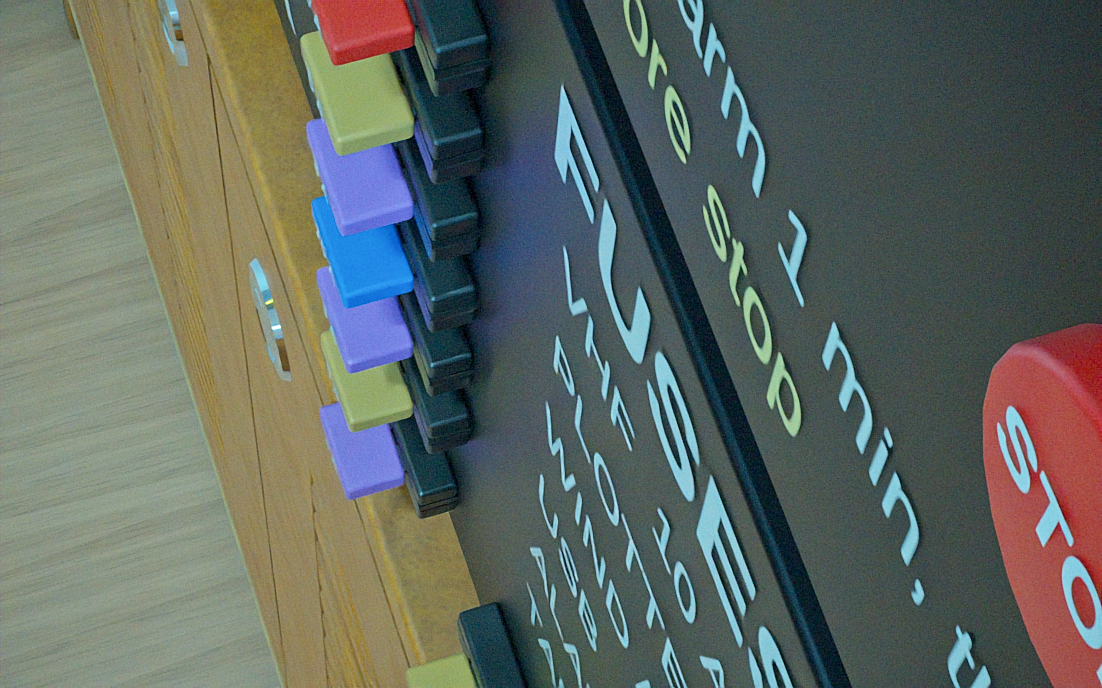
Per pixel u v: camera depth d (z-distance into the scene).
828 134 0.247
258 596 1.100
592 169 0.345
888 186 0.234
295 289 0.609
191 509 1.220
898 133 0.228
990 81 0.204
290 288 0.615
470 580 0.583
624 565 0.400
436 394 0.491
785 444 0.292
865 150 0.238
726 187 0.286
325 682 0.863
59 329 1.251
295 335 0.635
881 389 0.253
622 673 0.427
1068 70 0.190
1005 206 0.209
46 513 1.217
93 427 1.233
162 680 1.189
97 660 1.191
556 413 0.419
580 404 0.397
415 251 0.460
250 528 1.023
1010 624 0.236
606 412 0.381
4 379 1.241
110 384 1.242
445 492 0.549
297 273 0.609
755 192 0.276
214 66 0.643
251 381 0.810
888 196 0.235
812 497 0.287
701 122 0.288
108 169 1.284
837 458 0.274
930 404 0.240
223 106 0.649
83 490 1.221
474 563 0.558
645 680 0.410
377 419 0.509
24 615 1.198
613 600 0.417
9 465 1.225
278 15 0.635
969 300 0.223
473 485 0.528
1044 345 0.194
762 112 0.265
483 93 0.404
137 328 1.253
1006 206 0.209
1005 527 0.210
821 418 0.275
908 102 0.224
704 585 0.351
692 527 0.348
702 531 0.342
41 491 1.220
